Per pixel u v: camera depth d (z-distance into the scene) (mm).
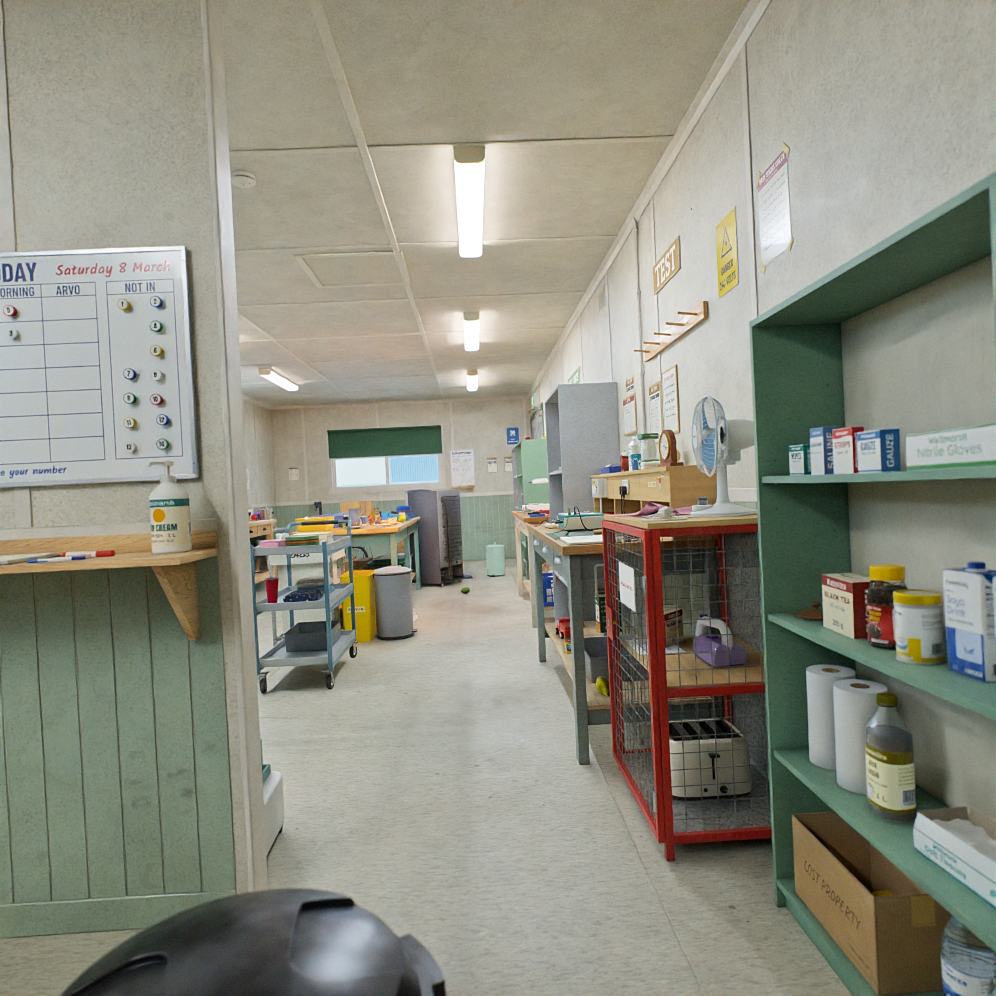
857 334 1725
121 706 1846
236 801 1861
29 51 1825
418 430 11149
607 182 3434
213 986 733
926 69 1441
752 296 2352
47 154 1829
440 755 2972
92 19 1829
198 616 1843
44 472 1823
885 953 1387
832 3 1782
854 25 1690
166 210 1840
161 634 1847
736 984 1544
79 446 1825
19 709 1838
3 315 1815
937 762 1500
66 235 1832
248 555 1941
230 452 1845
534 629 5514
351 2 2096
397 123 2793
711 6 2192
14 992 1632
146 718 1848
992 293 1278
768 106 2174
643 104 2741
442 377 9035
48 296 1819
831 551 1805
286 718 3577
